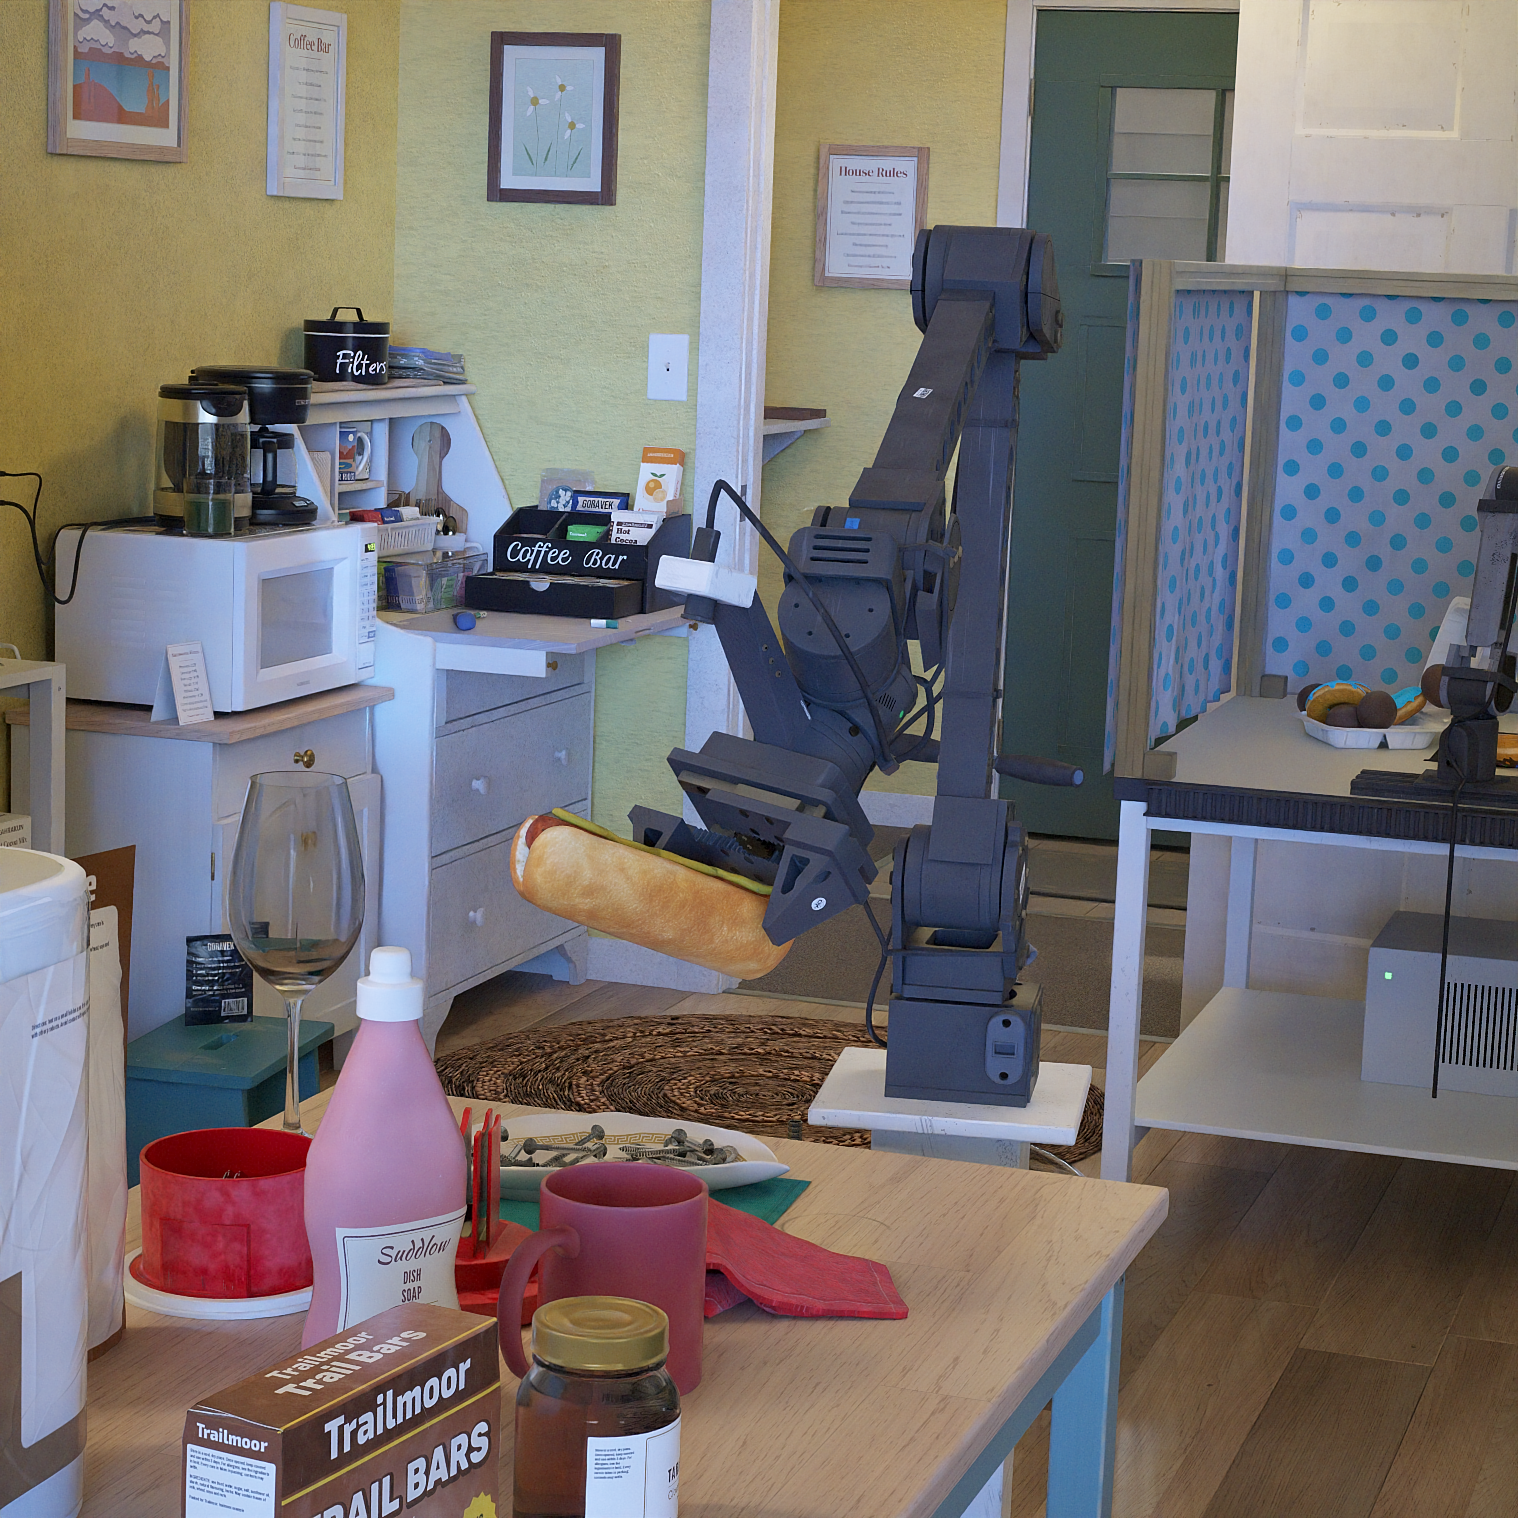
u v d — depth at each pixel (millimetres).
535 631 5684
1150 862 7899
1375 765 4749
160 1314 1664
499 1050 5822
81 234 5283
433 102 6325
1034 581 8129
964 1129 2149
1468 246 5622
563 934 6292
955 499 2207
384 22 6263
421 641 5608
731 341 6176
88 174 5287
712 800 1657
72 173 5241
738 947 1630
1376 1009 4899
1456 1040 4868
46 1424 1351
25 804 5181
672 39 6154
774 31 6158
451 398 6318
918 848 2157
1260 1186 5171
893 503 1758
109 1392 1549
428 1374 1216
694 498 6241
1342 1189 5172
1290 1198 5110
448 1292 1513
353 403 5918
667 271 6217
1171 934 7100
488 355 6357
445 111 6320
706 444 6219
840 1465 1493
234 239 5771
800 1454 1504
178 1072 4717
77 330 5296
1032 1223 1880
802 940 6890
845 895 1632
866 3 8071
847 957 6740
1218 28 7806
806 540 1665
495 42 6244
